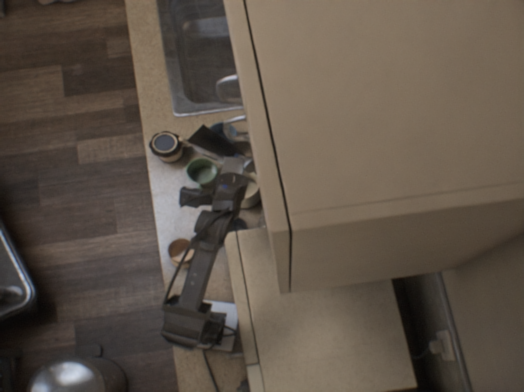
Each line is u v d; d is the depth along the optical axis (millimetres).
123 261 2839
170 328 1440
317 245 796
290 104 718
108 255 2846
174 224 1966
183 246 1939
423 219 726
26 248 2855
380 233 777
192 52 2330
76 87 3091
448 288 1455
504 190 688
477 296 1255
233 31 748
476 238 949
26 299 2501
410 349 1857
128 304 2782
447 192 688
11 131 3022
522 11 754
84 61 3132
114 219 2896
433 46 740
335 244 809
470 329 1344
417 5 756
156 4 2194
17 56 3140
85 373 2339
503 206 720
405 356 1593
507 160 699
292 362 1588
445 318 1501
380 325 1615
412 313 1867
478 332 1293
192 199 1421
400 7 755
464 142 705
